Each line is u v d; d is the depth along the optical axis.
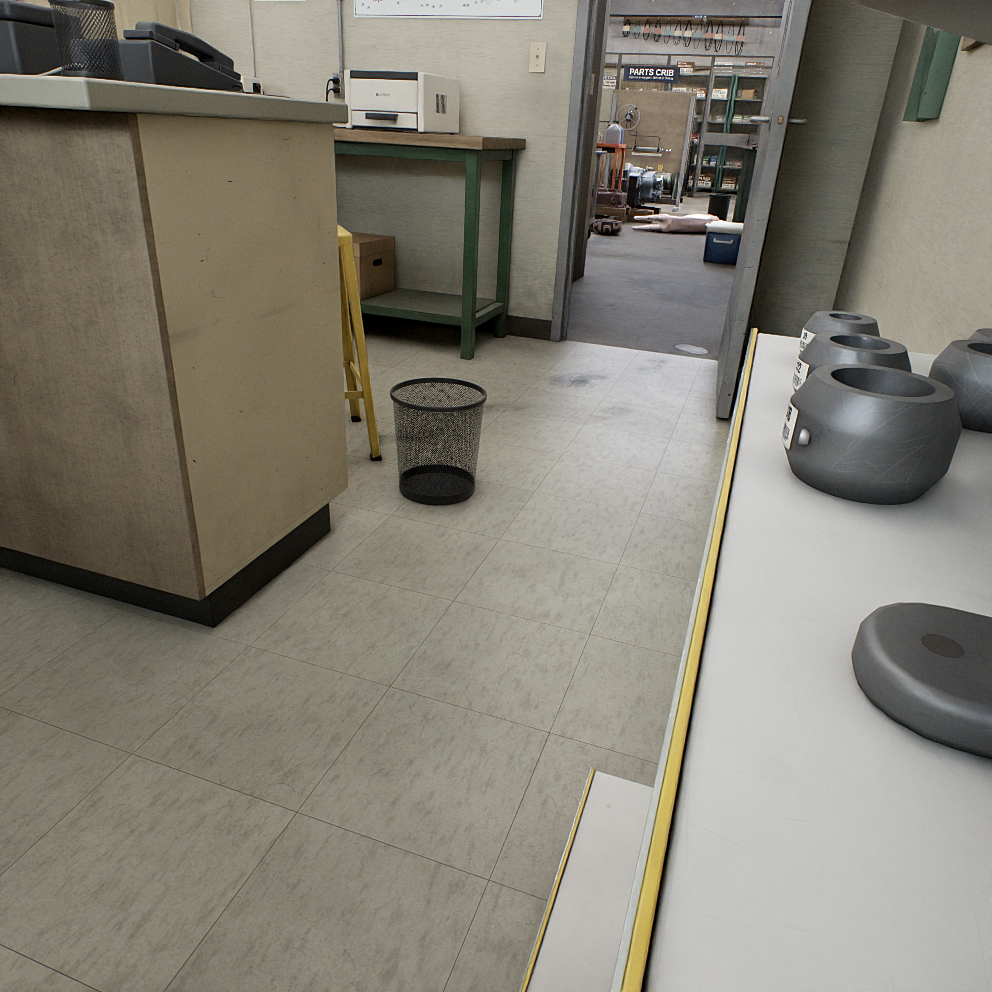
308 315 1.575
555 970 0.784
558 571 1.768
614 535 1.942
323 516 1.840
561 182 3.421
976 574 0.329
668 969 0.166
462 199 3.604
